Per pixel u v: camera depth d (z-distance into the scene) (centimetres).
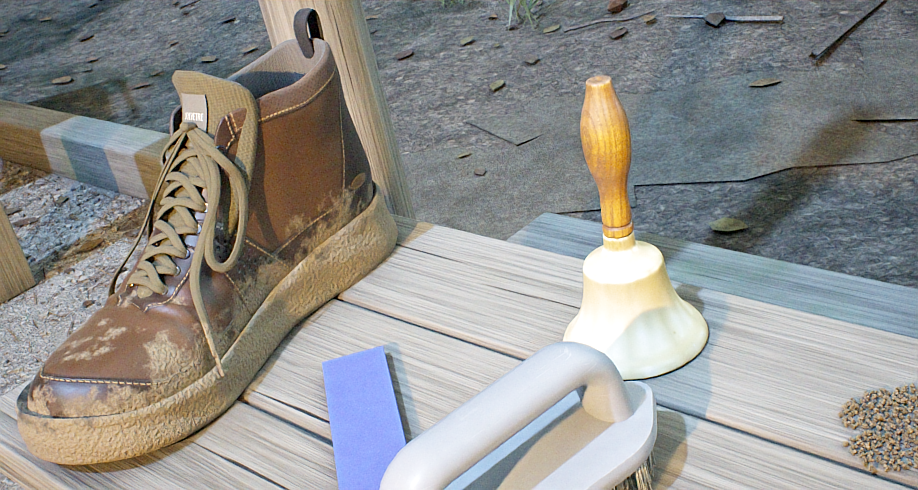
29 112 256.1
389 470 44.8
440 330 69.0
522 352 64.6
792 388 56.6
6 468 68.0
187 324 64.6
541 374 47.6
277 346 70.8
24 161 255.2
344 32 92.1
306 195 72.2
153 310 64.9
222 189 67.8
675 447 54.4
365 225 76.5
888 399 53.9
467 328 68.0
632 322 59.8
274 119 69.0
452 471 44.3
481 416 45.8
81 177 237.6
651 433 50.4
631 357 59.8
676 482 52.2
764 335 61.1
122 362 61.8
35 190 239.5
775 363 58.7
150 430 61.3
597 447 50.0
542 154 199.7
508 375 48.1
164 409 61.6
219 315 66.3
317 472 58.4
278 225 70.8
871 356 57.6
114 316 65.3
